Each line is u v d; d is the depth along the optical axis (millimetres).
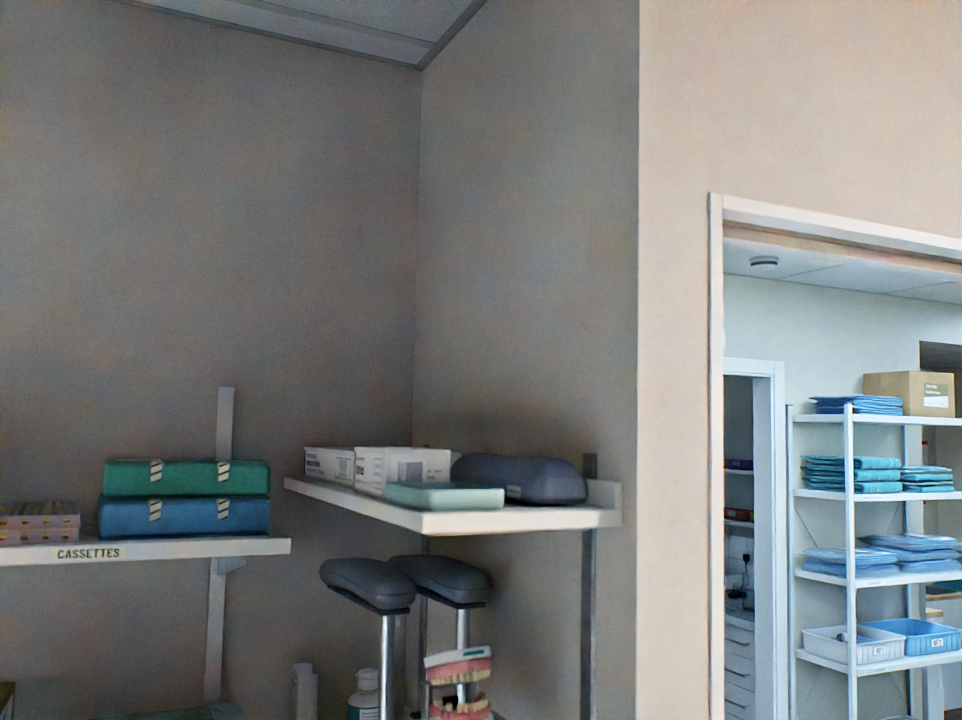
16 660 1220
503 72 1241
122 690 1279
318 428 1440
